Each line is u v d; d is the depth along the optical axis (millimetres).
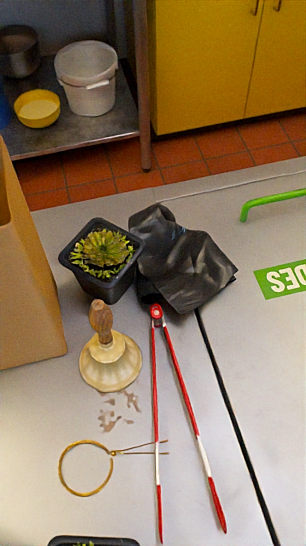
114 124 1885
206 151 2093
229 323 642
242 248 708
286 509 517
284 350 617
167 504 524
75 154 2114
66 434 569
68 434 569
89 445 561
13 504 530
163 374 606
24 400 594
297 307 651
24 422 579
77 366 616
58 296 675
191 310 655
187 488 532
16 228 407
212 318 647
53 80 2056
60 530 514
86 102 1846
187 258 681
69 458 554
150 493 531
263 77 1895
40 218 755
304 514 514
